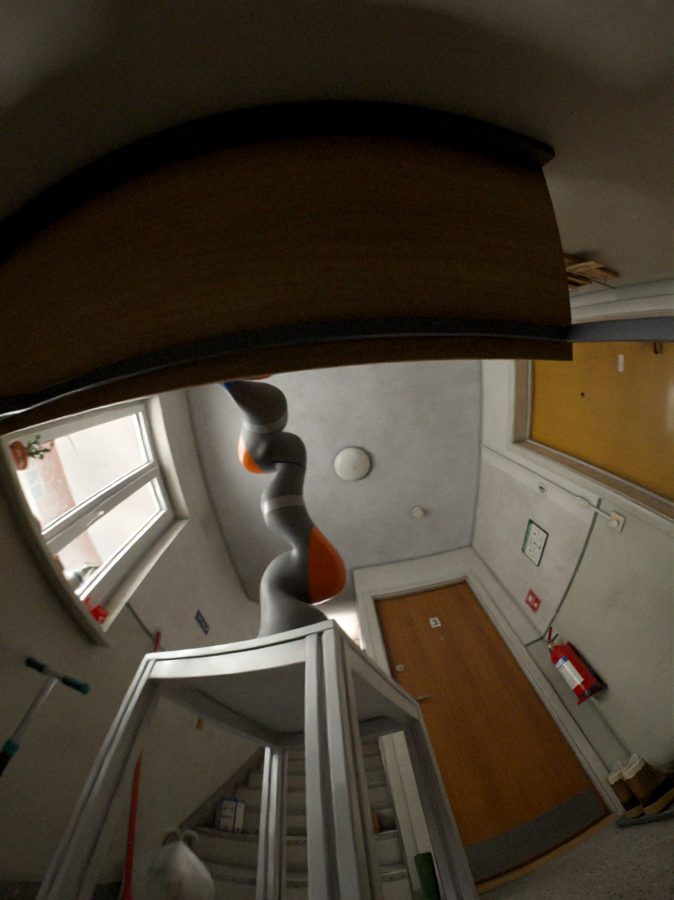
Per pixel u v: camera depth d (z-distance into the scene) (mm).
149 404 1441
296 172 227
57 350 238
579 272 630
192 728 848
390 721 363
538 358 323
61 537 661
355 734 159
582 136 144
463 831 339
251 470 835
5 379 224
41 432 643
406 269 277
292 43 78
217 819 483
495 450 1985
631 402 876
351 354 297
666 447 697
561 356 325
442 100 154
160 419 1476
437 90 139
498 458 1951
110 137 115
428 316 267
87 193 168
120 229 211
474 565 2208
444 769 673
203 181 213
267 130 186
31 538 445
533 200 256
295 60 98
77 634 521
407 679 1284
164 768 504
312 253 261
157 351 242
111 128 104
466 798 494
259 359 287
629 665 597
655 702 380
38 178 101
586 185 242
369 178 238
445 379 2023
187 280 250
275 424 694
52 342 233
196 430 1909
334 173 232
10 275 178
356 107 166
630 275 553
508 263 283
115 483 1116
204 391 1842
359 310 285
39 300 208
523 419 1703
